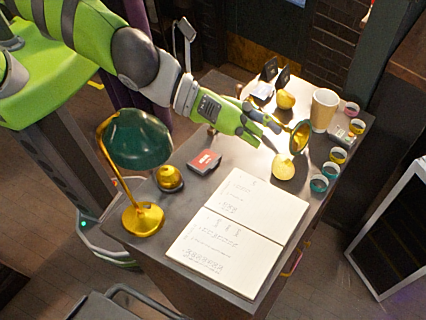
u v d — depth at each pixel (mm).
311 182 805
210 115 410
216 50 2173
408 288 1851
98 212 1349
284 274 822
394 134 1170
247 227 726
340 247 1871
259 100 909
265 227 732
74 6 288
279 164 772
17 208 1614
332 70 1913
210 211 718
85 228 1363
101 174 1270
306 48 1856
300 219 770
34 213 1620
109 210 1411
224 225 711
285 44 2013
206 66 2300
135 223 672
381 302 1782
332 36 1725
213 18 1956
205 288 670
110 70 350
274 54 2116
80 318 676
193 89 385
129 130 415
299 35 1914
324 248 1848
